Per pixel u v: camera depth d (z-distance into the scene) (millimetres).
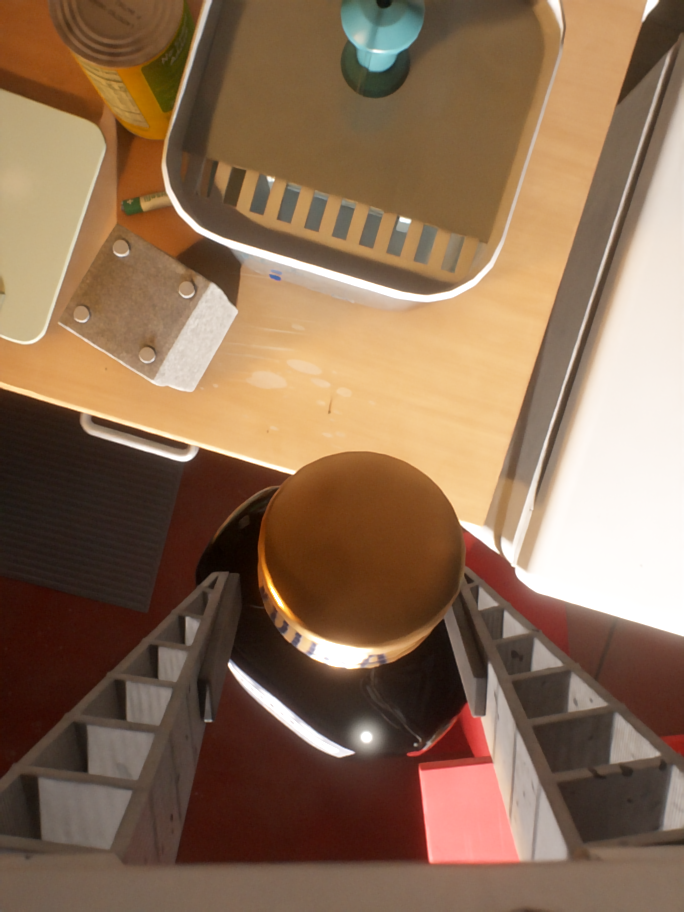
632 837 64
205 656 103
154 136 482
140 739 83
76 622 1403
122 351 387
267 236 396
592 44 486
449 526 103
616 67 486
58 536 1386
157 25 387
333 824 1427
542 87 381
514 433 699
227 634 112
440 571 100
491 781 595
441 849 599
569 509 535
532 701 92
